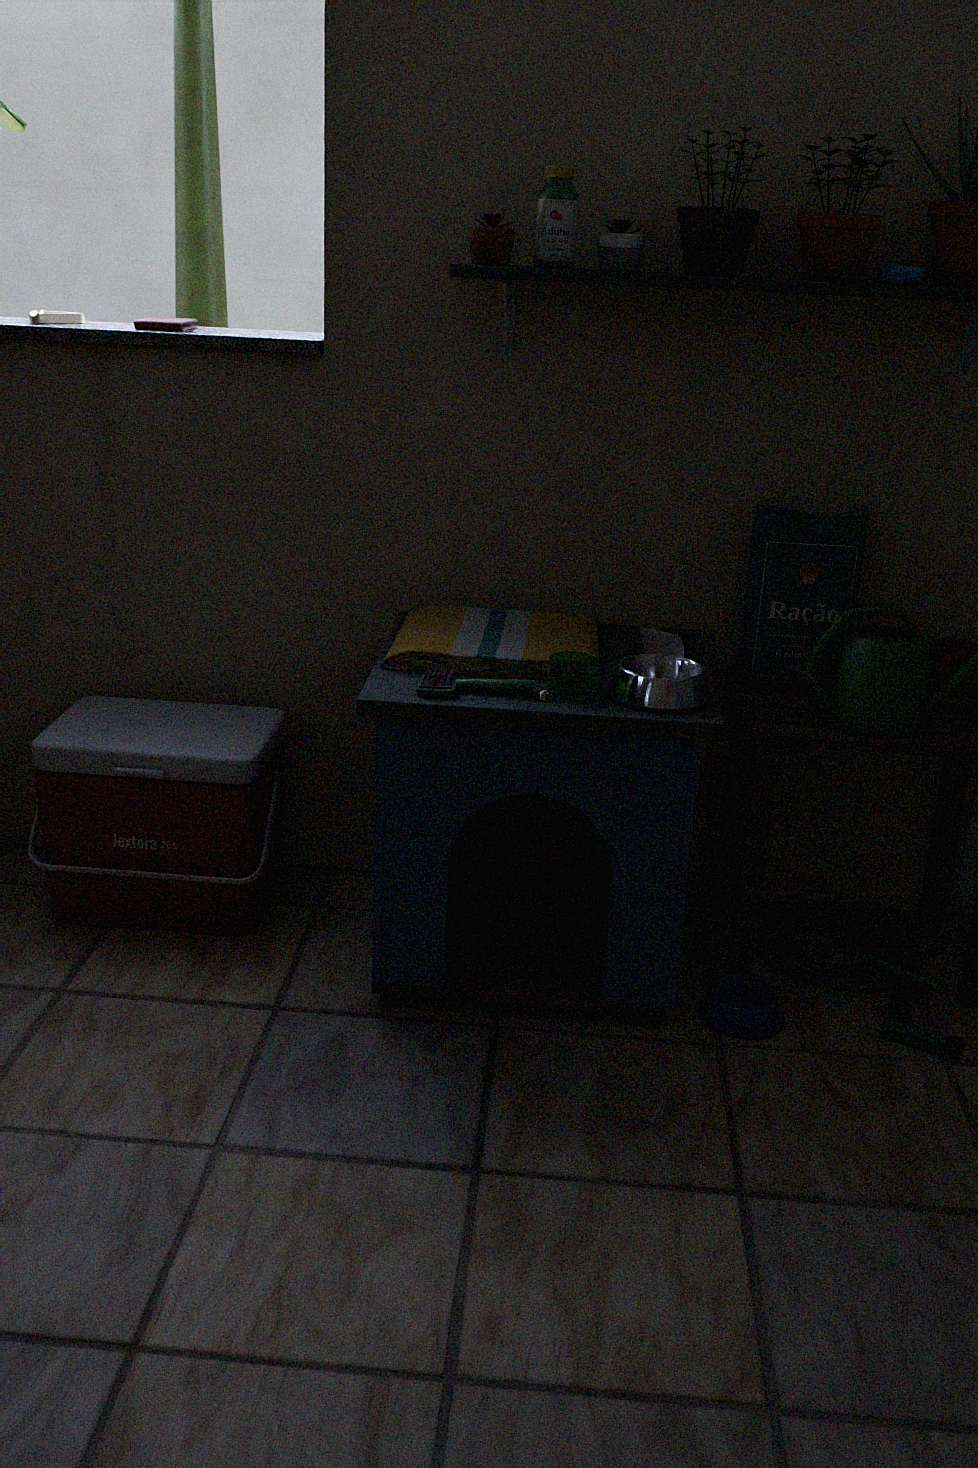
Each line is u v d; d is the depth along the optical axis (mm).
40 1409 1512
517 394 2469
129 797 2440
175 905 2519
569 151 2321
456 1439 1499
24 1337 1613
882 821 2700
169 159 5007
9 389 2539
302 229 5055
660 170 2320
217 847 2465
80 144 5013
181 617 2668
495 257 2264
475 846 2736
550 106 2299
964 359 2382
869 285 2179
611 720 2067
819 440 2455
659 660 2205
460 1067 2172
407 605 2623
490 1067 2181
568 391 2460
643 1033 2289
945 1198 1921
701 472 2491
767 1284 1746
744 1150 2003
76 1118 2006
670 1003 2275
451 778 2166
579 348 2432
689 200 2333
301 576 2619
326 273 2422
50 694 2747
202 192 4404
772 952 2554
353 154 2350
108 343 2471
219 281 4524
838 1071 2208
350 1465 1461
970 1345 1663
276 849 2679
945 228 2187
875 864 2733
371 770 2749
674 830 2165
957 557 2508
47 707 2757
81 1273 1710
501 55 2278
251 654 2683
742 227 2200
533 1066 2183
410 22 2272
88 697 2668
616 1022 2318
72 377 2522
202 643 2683
